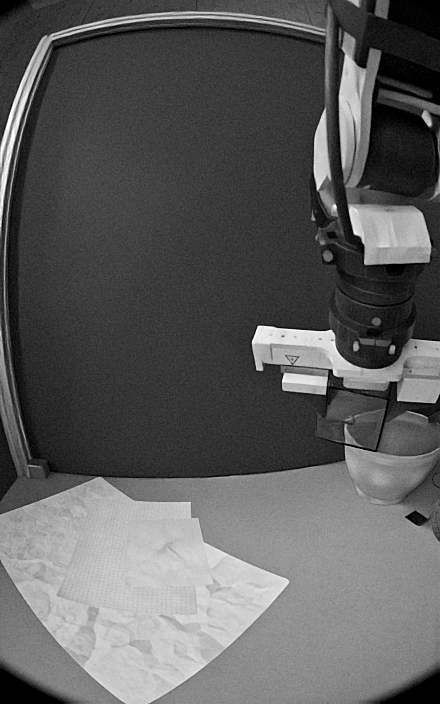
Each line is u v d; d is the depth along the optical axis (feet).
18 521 1.045
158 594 0.807
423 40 0.168
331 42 0.249
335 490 1.436
